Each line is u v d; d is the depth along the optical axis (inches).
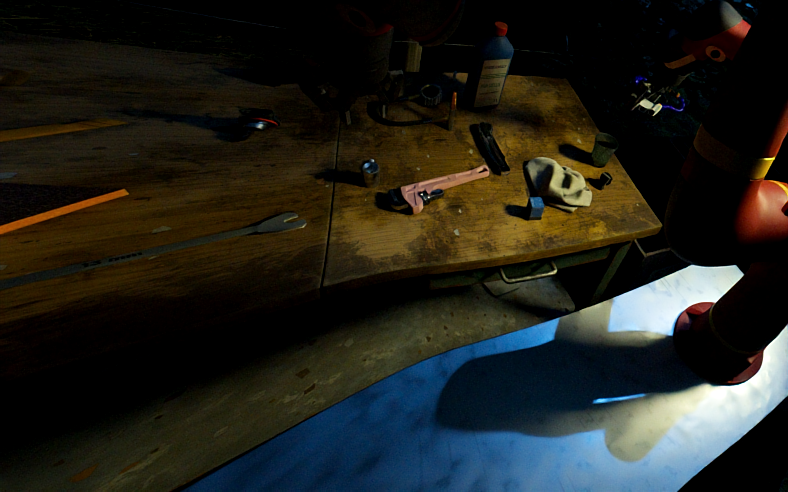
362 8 12.52
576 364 22.95
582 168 38.65
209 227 16.45
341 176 20.75
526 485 14.91
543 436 17.04
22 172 16.32
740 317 26.63
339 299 29.86
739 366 27.97
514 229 28.40
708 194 20.25
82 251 15.02
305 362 26.46
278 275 15.92
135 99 19.68
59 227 15.36
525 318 42.41
